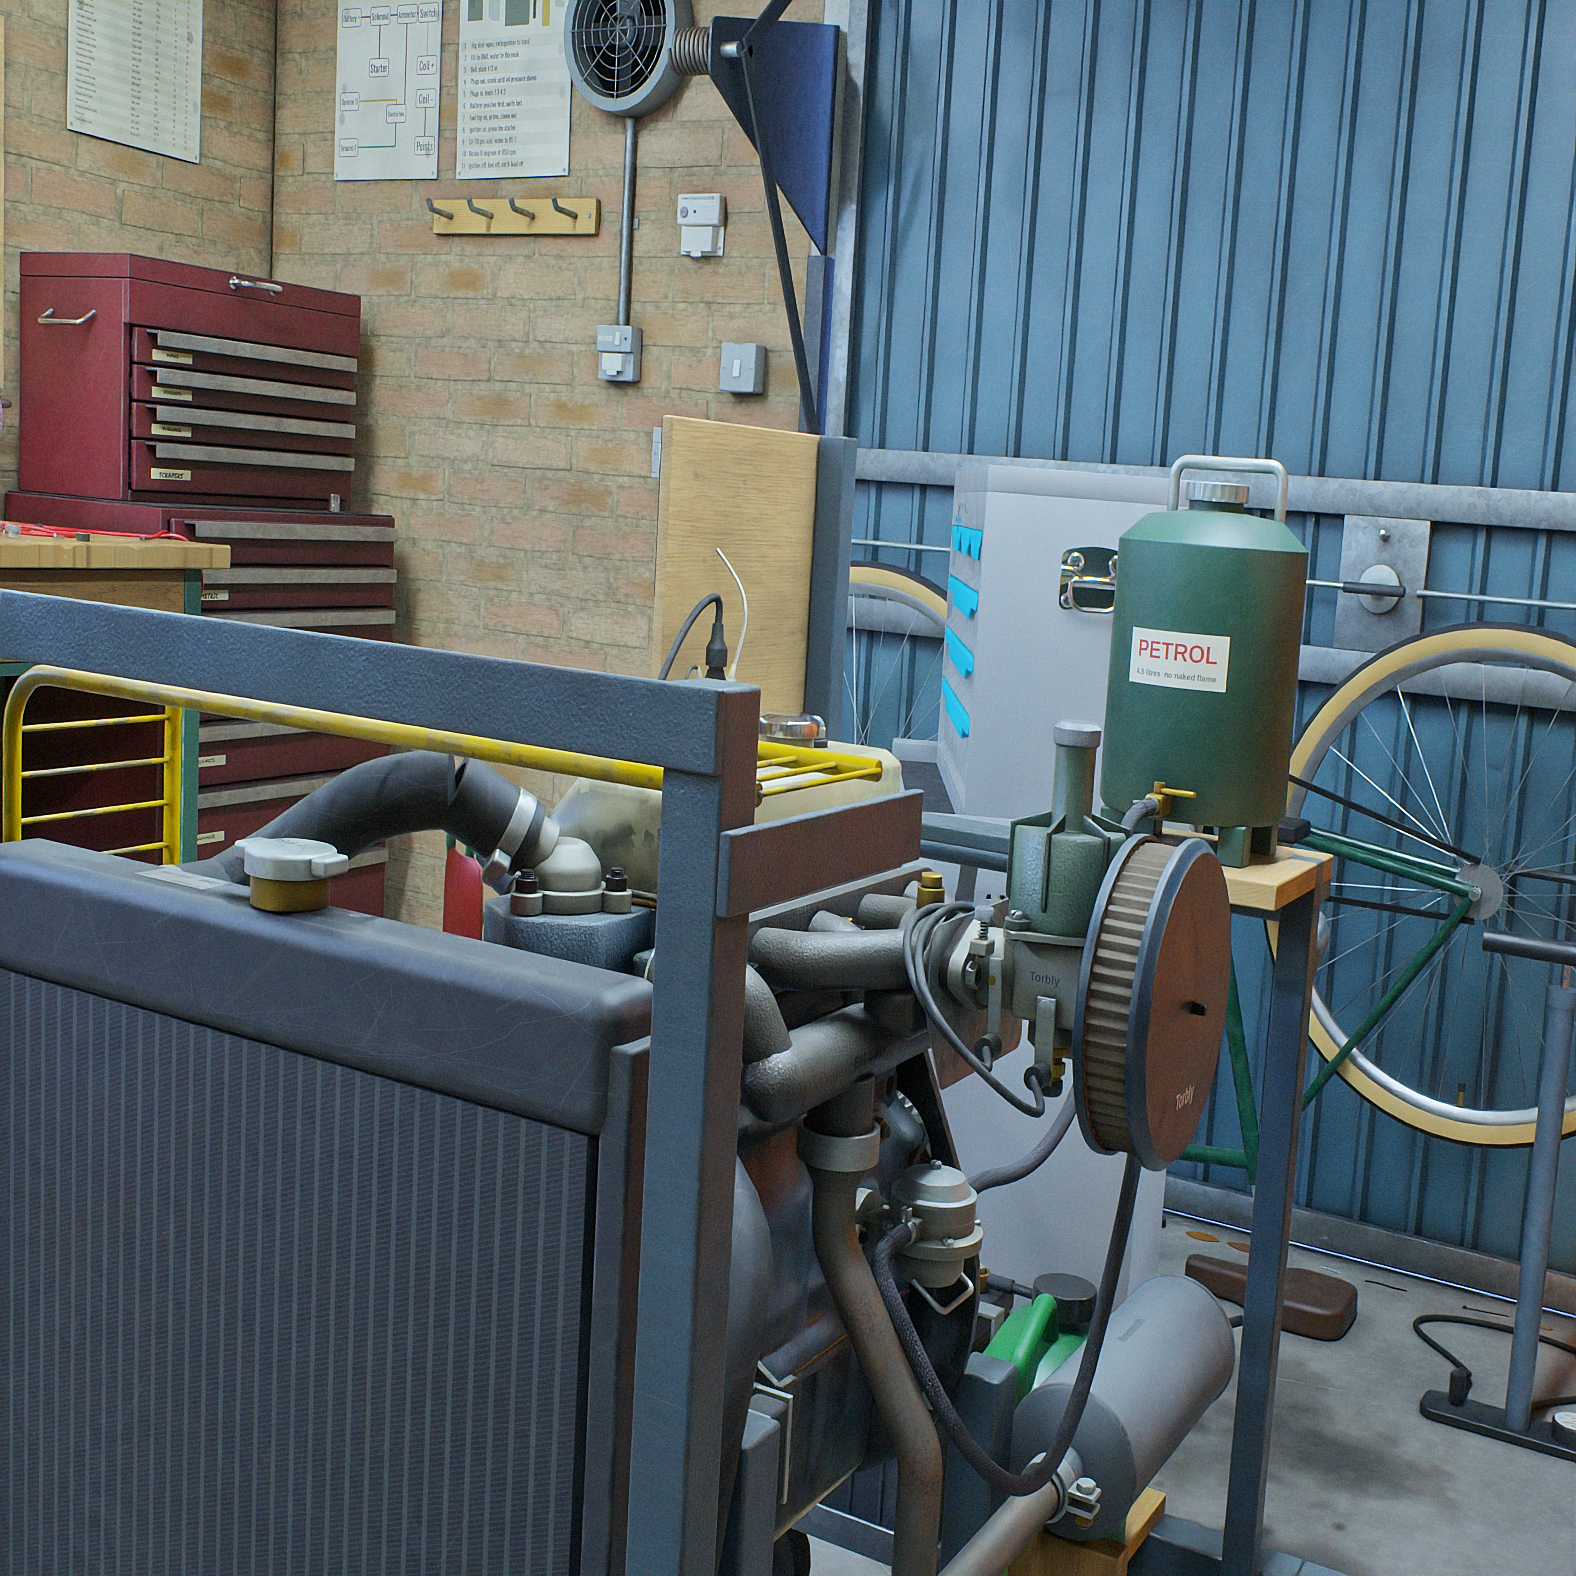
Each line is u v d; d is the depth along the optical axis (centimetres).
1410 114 306.4
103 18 385.9
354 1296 91.9
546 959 87.3
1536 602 299.9
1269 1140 174.4
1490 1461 258.3
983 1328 183.9
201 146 412.8
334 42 419.4
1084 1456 143.8
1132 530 167.5
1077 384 339.0
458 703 82.8
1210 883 113.8
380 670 84.9
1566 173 296.3
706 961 78.2
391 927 91.1
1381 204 310.5
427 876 426.3
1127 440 335.2
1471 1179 315.2
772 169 332.9
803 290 366.5
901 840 91.4
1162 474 329.2
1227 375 325.4
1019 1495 123.7
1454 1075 316.4
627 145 381.0
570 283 393.5
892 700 362.7
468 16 399.8
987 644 215.0
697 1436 81.4
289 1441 94.9
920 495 355.1
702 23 372.5
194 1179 96.8
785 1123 123.4
